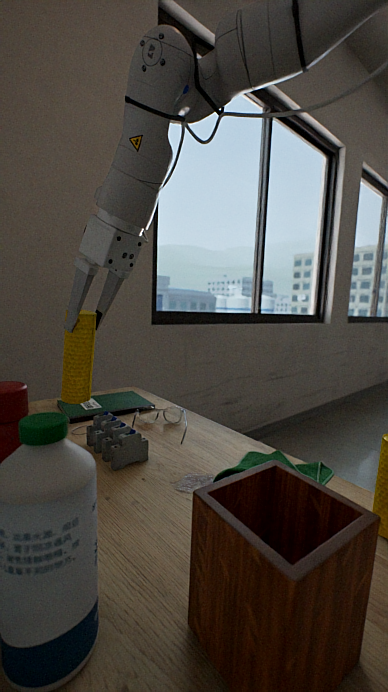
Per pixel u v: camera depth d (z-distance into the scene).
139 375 1.748
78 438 0.755
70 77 1.321
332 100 0.305
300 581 0.203
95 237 0.409
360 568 0.258
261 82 0.330
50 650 0.248
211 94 0.367
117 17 1.415
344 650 0.264
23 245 1.290
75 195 1.400
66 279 1.422
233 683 0.258
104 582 0.364
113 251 0.409
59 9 1.259
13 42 1.174
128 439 0.625
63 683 0.259
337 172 3.025
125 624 0.316
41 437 0.246
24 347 1.343
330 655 0.248
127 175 0.372
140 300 1.691
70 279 1.434
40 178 1.299
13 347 1.315
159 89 0.328
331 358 3.300
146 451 0.658
